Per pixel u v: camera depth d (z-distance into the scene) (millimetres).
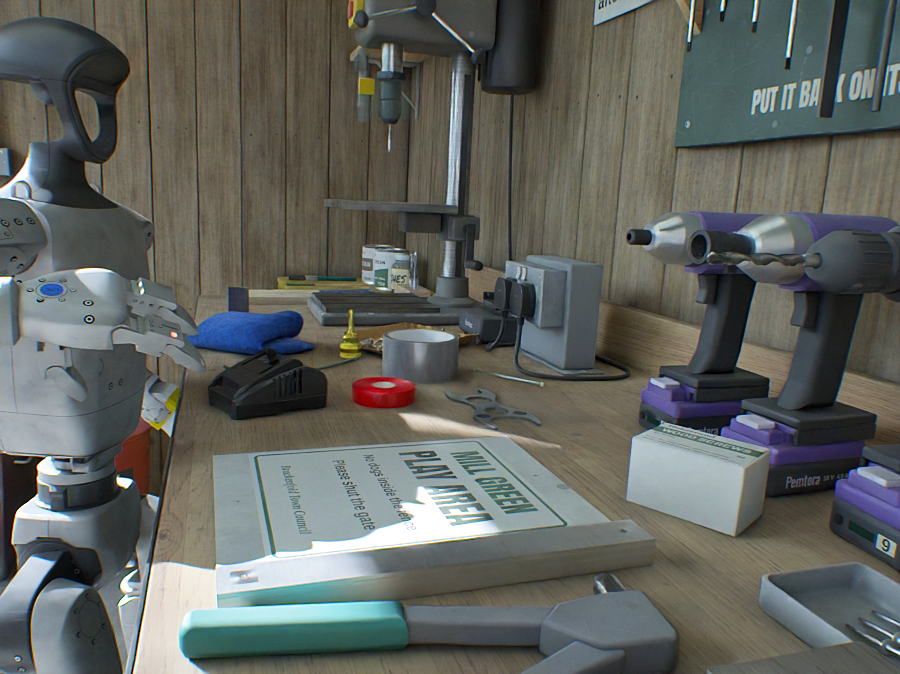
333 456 679
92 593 807
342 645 387
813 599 466
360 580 436
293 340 1125
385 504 578
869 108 726
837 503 564
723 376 786
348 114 2471
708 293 776
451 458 689
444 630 396
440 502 587
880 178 740
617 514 588
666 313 1096
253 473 628
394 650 397
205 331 1115
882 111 712
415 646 402
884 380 723
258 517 545
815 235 603
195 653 377
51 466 865
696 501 573
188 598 438
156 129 2299
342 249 2558
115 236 817
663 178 1100
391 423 797
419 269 2445
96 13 2185
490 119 1793
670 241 733
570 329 1068
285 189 2459
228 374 827
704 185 1006
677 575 494
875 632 432
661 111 1102
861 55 734
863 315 762
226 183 2395
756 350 880
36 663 750
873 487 532
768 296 893
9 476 2073
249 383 789
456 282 1514
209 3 2272
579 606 410
